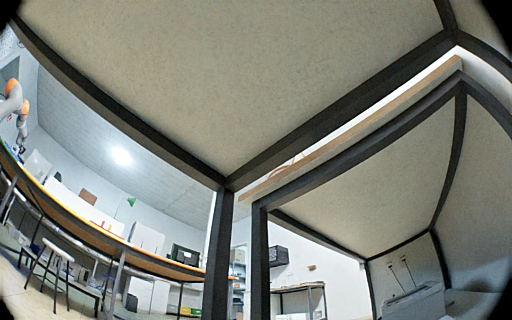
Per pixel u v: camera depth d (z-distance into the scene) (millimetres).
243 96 258
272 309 2269
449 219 494
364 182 402
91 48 167
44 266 550
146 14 154
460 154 298
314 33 184
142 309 2062
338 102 248
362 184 408
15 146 529
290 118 284
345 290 1935
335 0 144
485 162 158
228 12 168
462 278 270
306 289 2335
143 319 1517
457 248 390
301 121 287
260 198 439
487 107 84
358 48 189
